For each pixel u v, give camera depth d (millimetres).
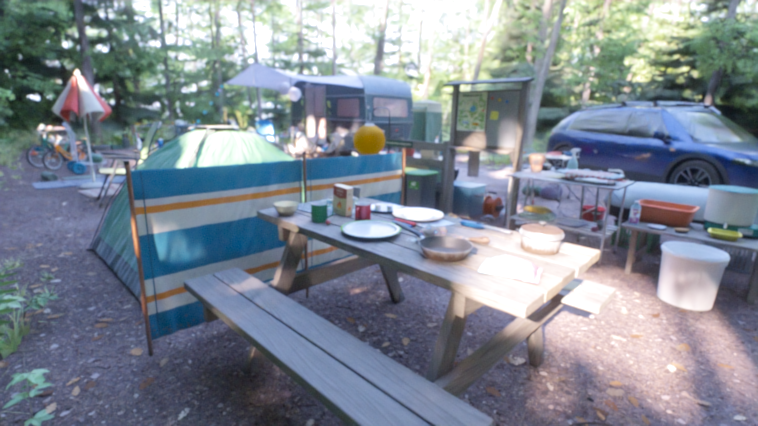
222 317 1588
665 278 2783
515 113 4209
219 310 1603
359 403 1099
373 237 1590
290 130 10882
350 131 11367
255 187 2318
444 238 1552
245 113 22922
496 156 11771
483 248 1555
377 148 3330
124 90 16569
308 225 1820
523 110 4130
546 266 1377
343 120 11509
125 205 3283
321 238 1703
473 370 1366
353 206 2154
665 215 3202
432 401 1114
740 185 5410
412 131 15074
